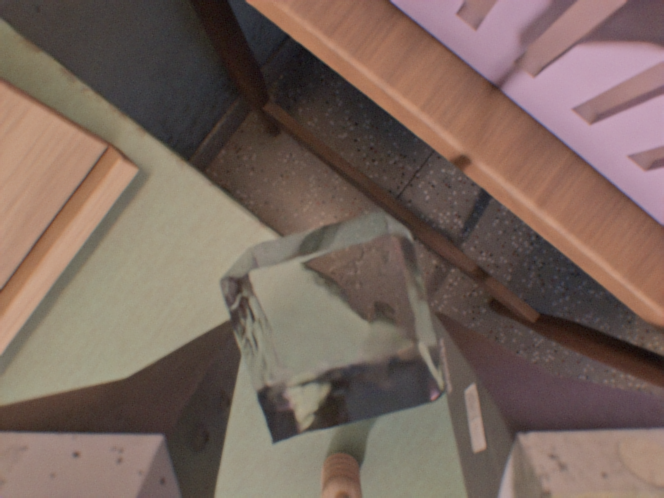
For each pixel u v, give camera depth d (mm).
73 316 217
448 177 983
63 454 65
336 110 971
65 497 59
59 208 196
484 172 184
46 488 60
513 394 81
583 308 1000
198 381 87
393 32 178
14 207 182
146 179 216
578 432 69
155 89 597
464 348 103
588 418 74
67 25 397
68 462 64
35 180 182
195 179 217
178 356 99
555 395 81
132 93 557
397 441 224
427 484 225
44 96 214
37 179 182
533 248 993
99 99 215
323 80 968
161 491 68
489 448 81
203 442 85
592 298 1000
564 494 59
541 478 61
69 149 185
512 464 71
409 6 167
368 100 972
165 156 216
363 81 187
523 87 163
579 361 1004
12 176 175
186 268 218
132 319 218
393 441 224
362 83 190
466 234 988
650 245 184
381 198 750
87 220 197
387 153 977
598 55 124
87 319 217
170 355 100
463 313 993
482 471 85
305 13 177
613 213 183
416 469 224
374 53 178
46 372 218
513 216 989
